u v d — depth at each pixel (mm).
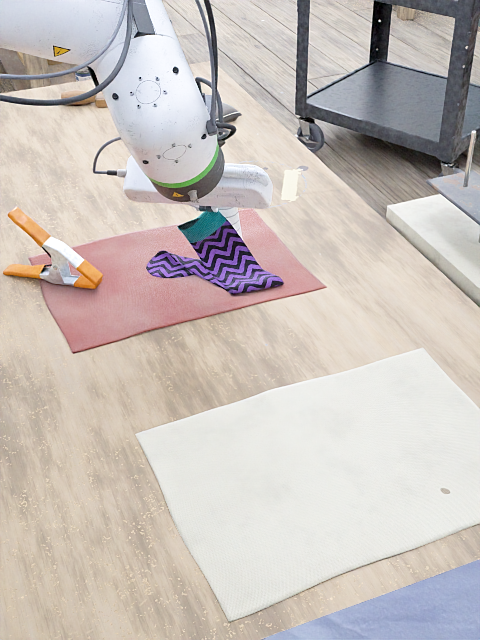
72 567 891
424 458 1007
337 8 4842
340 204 1488
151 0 1001
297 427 1050
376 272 1320
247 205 1194
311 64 4164
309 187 1537
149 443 1029
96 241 1392
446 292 1276
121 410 1079
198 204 1213
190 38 4473
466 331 1201
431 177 3234
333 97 3350
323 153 3401
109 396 1100
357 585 870
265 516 941
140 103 949
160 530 928
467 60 2803
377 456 1011
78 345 1181
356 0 4957
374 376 1124
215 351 1171
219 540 915
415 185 3184
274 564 890
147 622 839
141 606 853
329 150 3421
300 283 1295
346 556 897
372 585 870
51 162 1625
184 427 1052
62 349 1177
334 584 872
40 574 884
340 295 1272
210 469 997
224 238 1310
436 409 1074
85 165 1614
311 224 1435
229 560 895
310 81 3993
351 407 1078
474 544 910
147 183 1161
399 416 1064
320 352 1167
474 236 1400
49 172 1593
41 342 1190
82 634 829
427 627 831
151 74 955
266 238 1397
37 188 1544
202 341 1188
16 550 909
